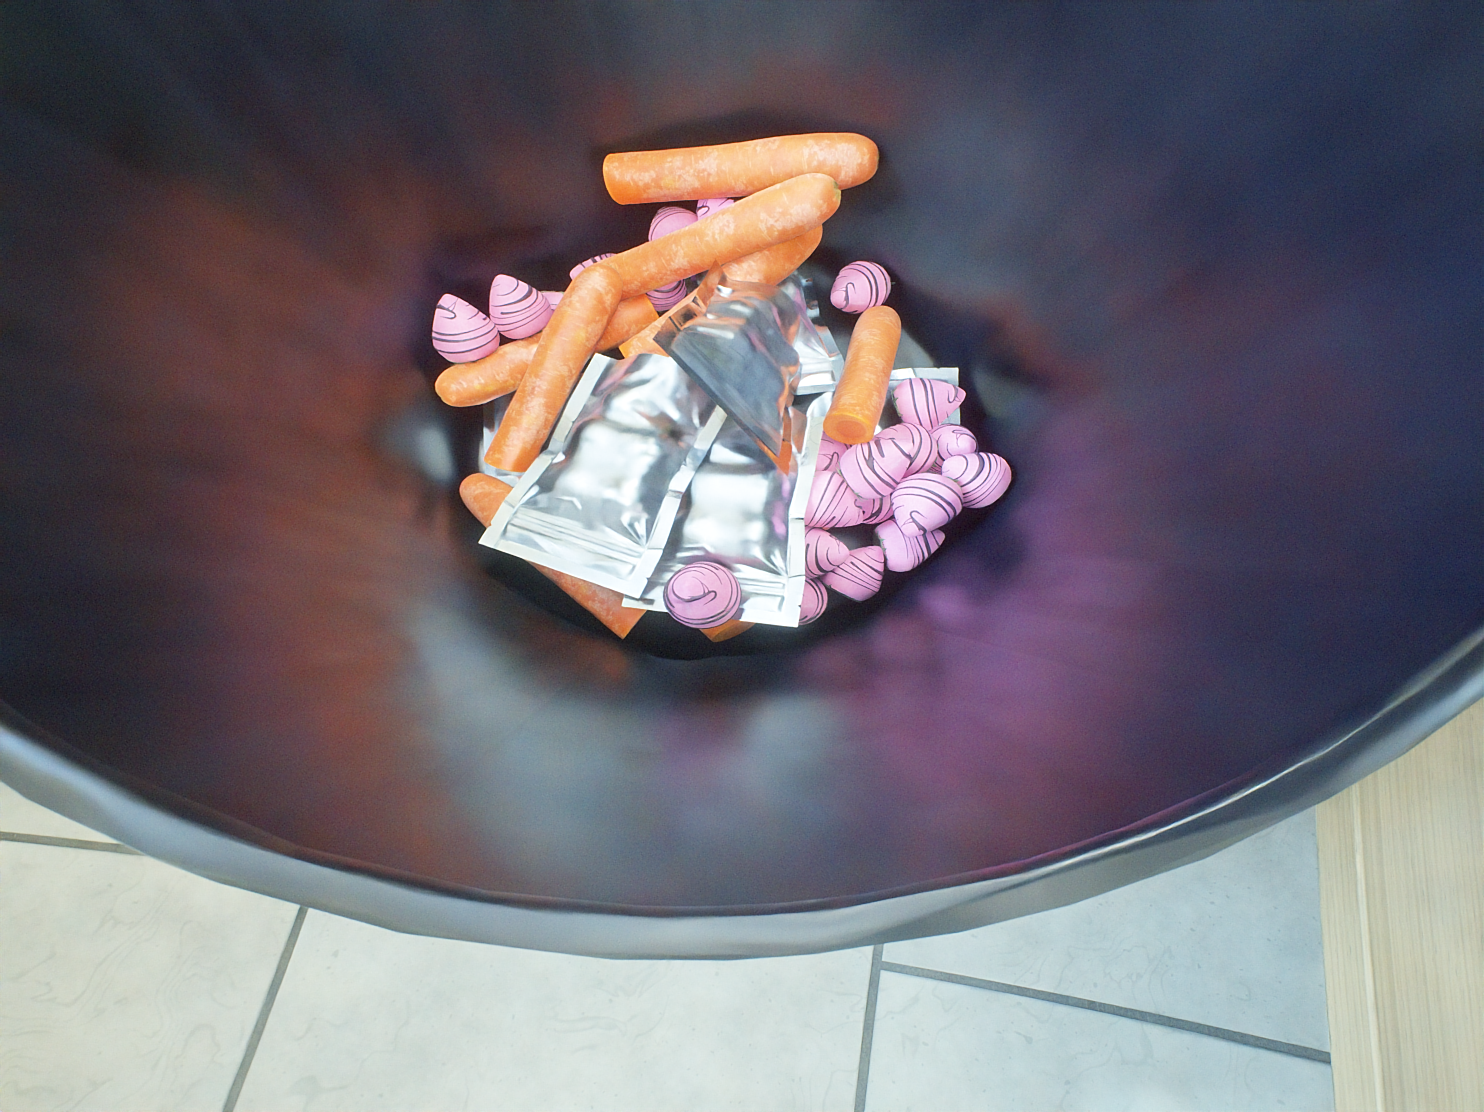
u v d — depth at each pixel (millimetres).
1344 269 249
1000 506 413
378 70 336
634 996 426
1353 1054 246
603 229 481
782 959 430
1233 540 234
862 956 431
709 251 410
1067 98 335
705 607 340
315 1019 425
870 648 358
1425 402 208
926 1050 419
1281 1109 414
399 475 398
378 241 380
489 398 451
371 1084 417
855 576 420
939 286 463
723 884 151
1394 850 252
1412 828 254
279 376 331
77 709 161
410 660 265
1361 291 242
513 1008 425
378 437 391
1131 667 212
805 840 169
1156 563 257
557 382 428
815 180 372
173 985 430
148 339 273
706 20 369
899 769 204
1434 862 252
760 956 135
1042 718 208
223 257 308
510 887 146
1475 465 185
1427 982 243
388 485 383
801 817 183
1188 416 296
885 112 393
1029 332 412
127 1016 426
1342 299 247
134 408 257
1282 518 224
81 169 260
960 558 413
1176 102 301
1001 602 323
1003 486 403
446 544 400
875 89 385
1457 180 223
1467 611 158
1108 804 155
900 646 341
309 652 233
